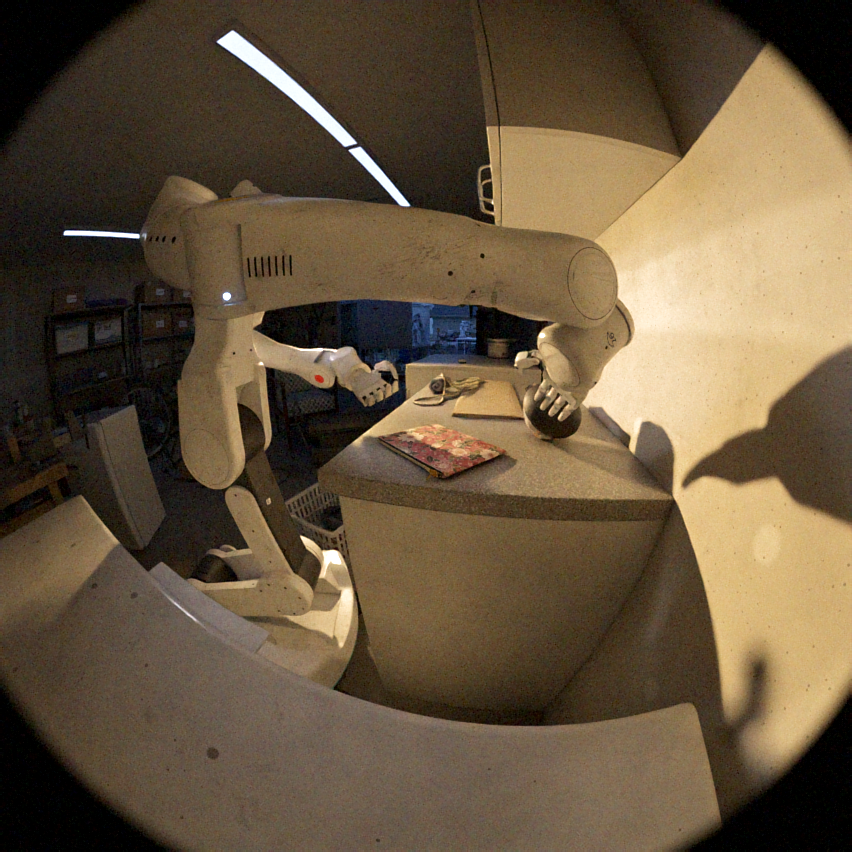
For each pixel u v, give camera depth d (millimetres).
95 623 126
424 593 506
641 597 370
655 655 259
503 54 218
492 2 152
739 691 79
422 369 1436
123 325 2325
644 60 141
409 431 633
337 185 1970
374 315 6307
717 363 261
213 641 186
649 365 471
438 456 506
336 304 5400
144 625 165
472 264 194
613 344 257
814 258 68
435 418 778
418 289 206
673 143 206
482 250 192
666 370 405
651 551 377
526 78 233
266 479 633
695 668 164
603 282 214
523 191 494
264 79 591
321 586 862
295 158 1421
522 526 418
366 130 1231
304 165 1545
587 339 253
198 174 1205
